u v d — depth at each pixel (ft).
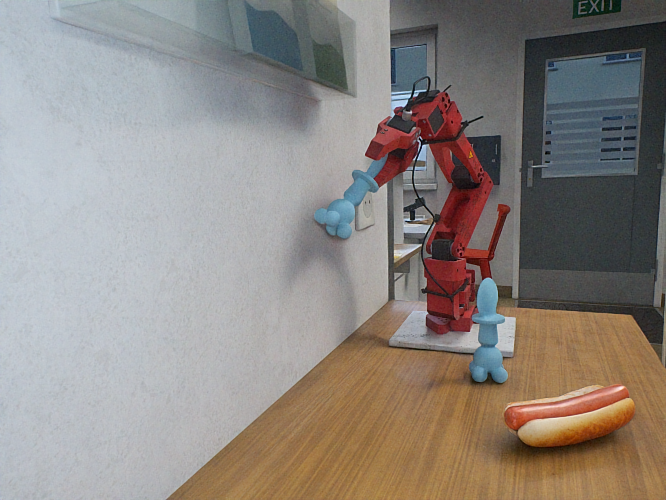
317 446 1.572
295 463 1.485
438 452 1.520
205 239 1.479
